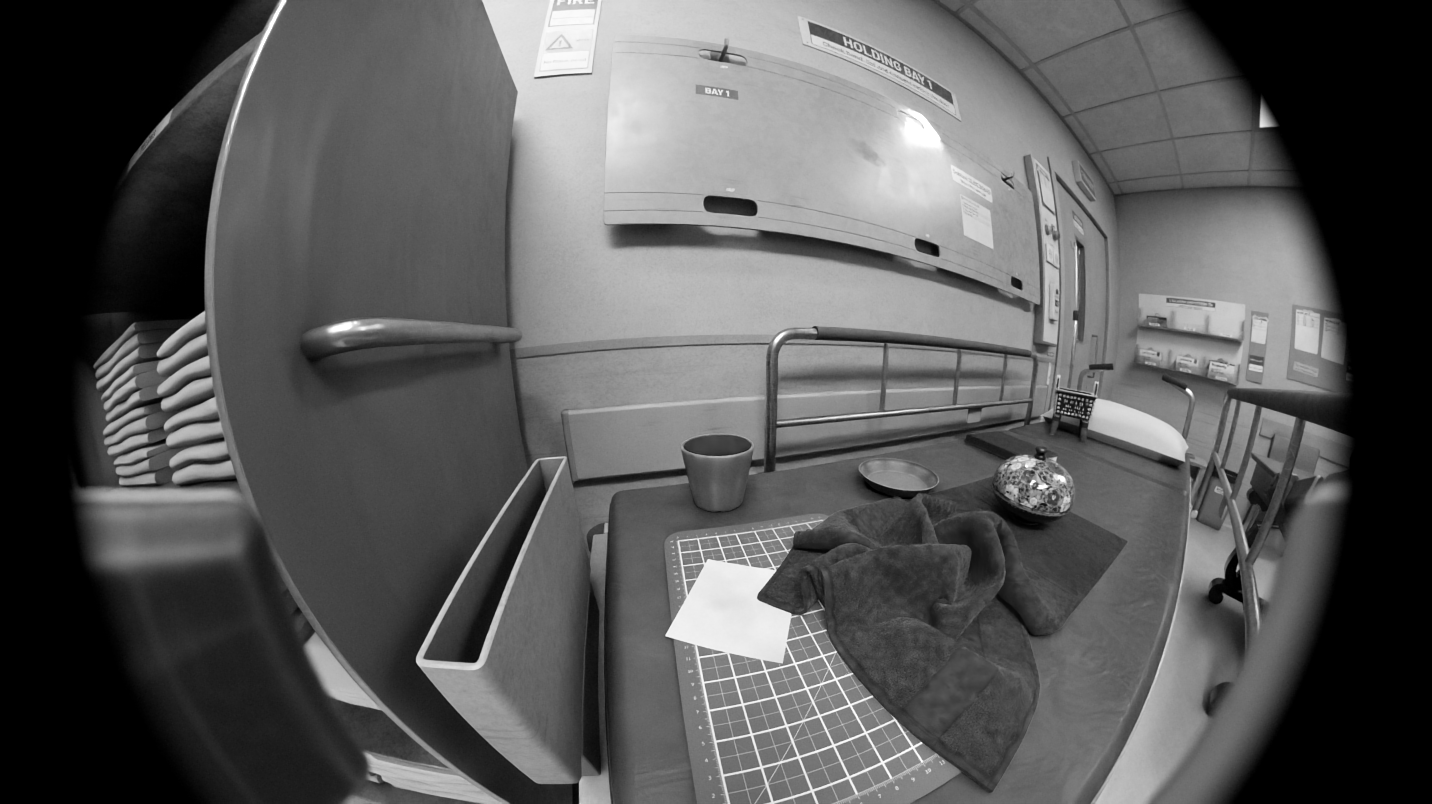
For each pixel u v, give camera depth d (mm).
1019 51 506
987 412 981
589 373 640
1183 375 937
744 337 700
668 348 668
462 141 261
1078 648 146
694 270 638
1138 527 251
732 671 216
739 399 715
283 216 70
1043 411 1145
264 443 81
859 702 175
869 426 830
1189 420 426
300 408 110
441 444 298
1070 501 282
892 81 580
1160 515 249
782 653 229
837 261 708
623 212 533
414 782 238
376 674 125
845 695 183
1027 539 315
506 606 132
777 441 766
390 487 202
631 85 448
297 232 85
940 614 211
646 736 162
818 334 627
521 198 502
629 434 672
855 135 587
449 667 89
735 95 502
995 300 892
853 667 203
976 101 650
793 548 368
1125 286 1320
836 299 734
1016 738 104
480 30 183
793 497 507
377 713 204
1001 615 214
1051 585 224
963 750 113
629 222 541
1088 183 899
